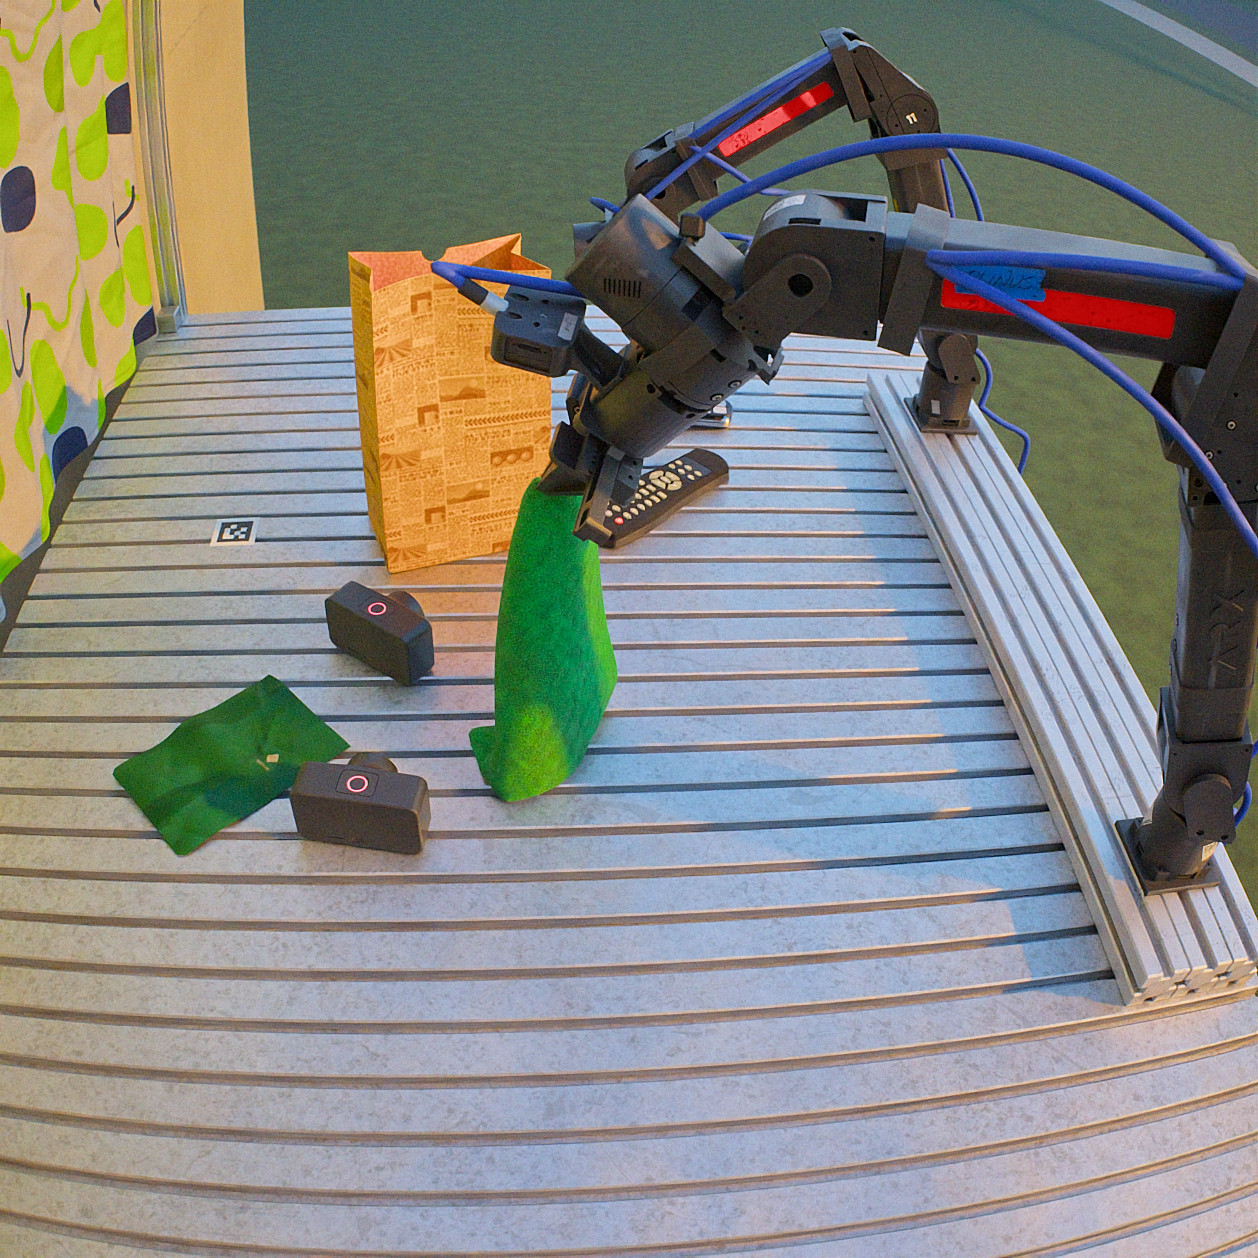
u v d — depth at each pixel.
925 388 1.203
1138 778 0.843
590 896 0.782
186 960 0.711
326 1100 0.647
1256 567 0.582
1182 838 0.730
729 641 0.994
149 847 0.778
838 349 1.435
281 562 1.035
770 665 0.973
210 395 1.255
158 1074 0.653
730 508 1.146
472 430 0.970
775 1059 0.695
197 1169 0.599
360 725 0.887
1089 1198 0.617
